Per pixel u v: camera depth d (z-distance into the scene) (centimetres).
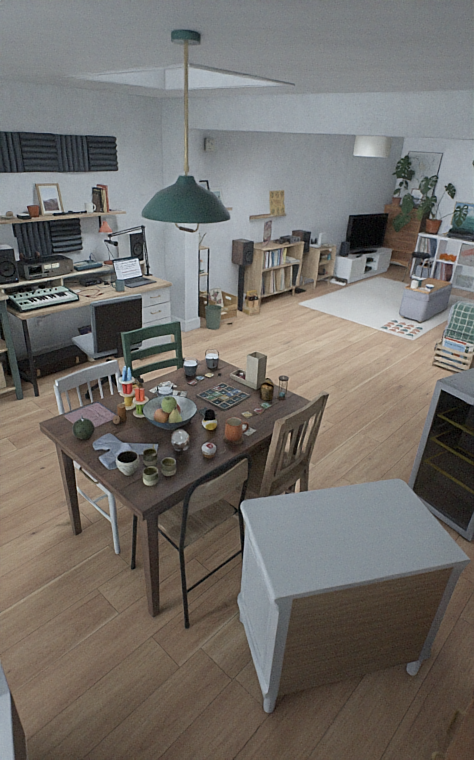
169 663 197.6
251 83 305.5
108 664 195.9
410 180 806.2
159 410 225.5
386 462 332.6
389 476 318.5
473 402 246.2
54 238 418.2
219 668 196.8
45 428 221.8
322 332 556.2
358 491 195.9
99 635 207.2
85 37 183.9
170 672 194.3
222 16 141.8
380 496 193.7
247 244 575.0
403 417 389.5
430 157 801.4
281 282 645.6
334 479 313.0
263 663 175.5
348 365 476.5
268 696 175.3
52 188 398.3
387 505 188.9
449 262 760.7
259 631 179.8
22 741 157.3
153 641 206.0
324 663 174.1
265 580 165.7
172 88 354.9
